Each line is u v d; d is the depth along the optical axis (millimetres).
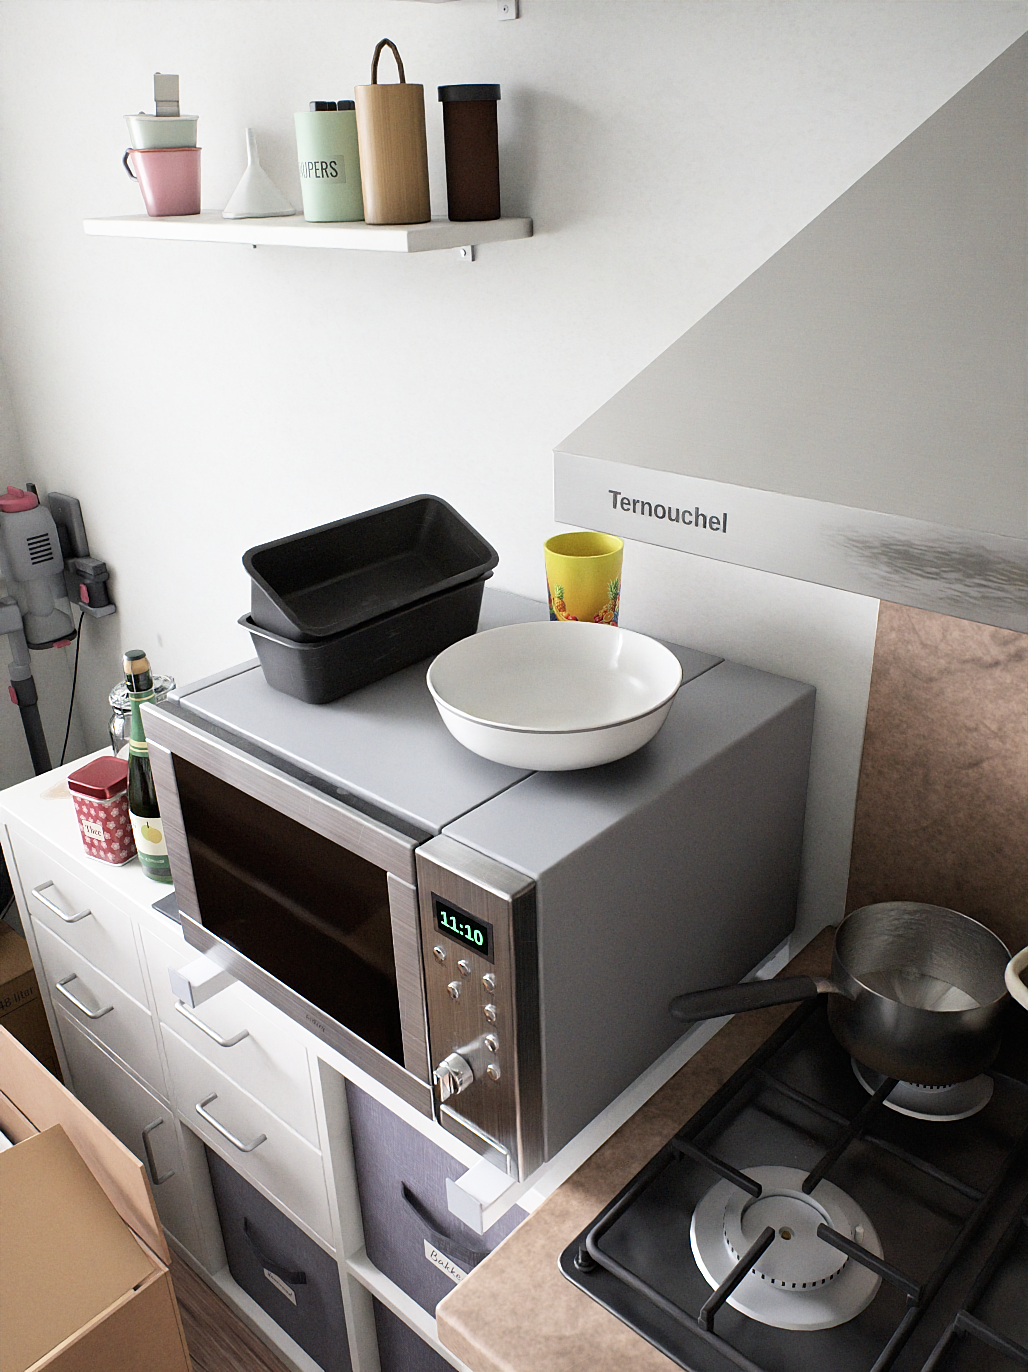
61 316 1917
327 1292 1565
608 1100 1026
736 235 1043
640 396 599
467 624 1236
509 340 1269
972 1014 924
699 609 1217
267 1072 1407
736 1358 771
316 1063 1305
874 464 511
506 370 1287
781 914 1206
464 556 1249
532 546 1353
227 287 1583
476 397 1333
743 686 1125
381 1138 1297
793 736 1110
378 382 1439
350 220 1214
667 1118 996
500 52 1149
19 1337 1060
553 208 1169
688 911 1043
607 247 1141
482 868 863
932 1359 765
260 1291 1749
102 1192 1163
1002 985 997
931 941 1061
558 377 1240
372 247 1110
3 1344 1052
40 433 2114
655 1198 915
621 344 1169
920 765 1094
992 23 848
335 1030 1085
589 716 1062
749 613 1175
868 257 562
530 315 1237
